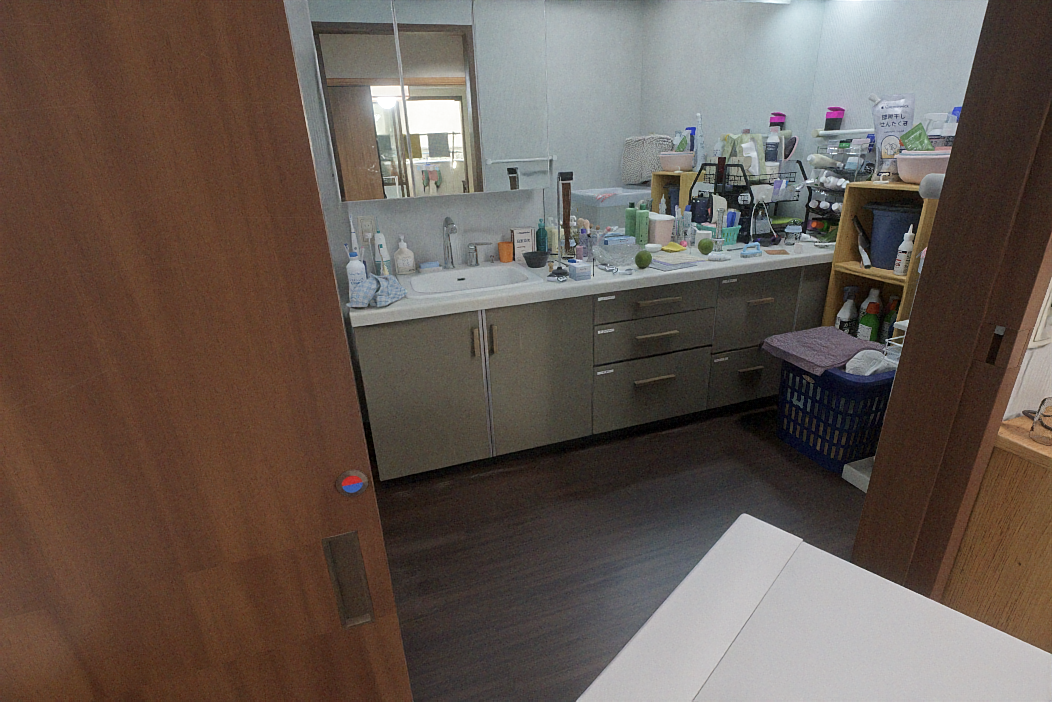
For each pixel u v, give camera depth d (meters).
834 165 2.525
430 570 1.682
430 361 1.919
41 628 0.454
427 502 2.007
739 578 0.506
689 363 2.316
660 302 2.128
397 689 0.614
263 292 0.419
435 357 1.920
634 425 2.403
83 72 0.339
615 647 1.398
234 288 0.411
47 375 0.391
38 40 0.327
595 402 2.224
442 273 2.228
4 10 0.317
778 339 2.209
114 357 0.401
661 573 1.629
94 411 0.409
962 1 1.982
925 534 0.932
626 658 0.433
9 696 0.466
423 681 1.331
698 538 1.764
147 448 0.431
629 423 2.324
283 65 0.371
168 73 0.352
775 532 0.563
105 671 0.488
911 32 2.171
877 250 2.170
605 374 2.191
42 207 0.356
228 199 0.389
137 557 0.460
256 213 0.398
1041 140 0.693
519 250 2.367
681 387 2.349
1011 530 0.860
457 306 1.846
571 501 1.975
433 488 2.088
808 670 0.416
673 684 0.411
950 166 0.796
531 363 2.058
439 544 1.791
